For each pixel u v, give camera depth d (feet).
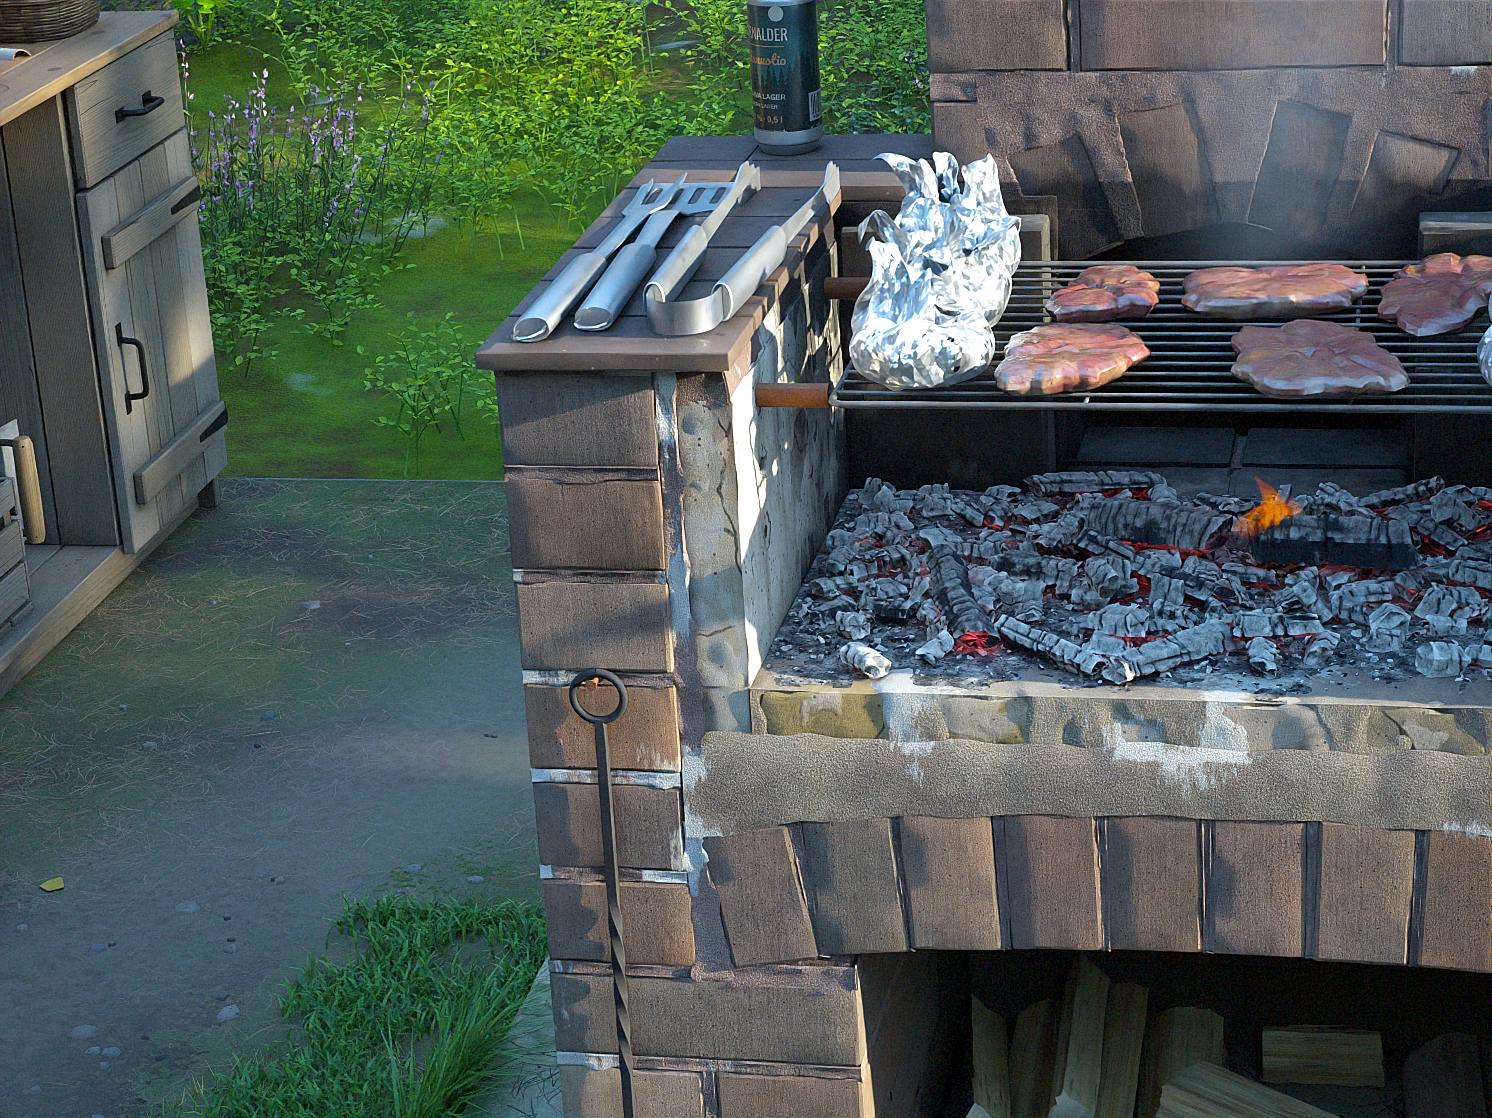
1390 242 9.734
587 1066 9.238
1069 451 10.277
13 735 14.491
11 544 14.956
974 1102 9.948
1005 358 8.661
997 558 9.358
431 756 14.013
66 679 15.072
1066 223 9.913
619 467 8.544
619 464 8.543
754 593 8.779
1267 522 9.189
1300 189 9.731
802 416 9.393
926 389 9.983
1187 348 10.947
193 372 16.660
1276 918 8.637
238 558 16.458
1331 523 9.109
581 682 8.765
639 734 8.817
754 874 8.900
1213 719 8.506
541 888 12.760
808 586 9.377
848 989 8.978
